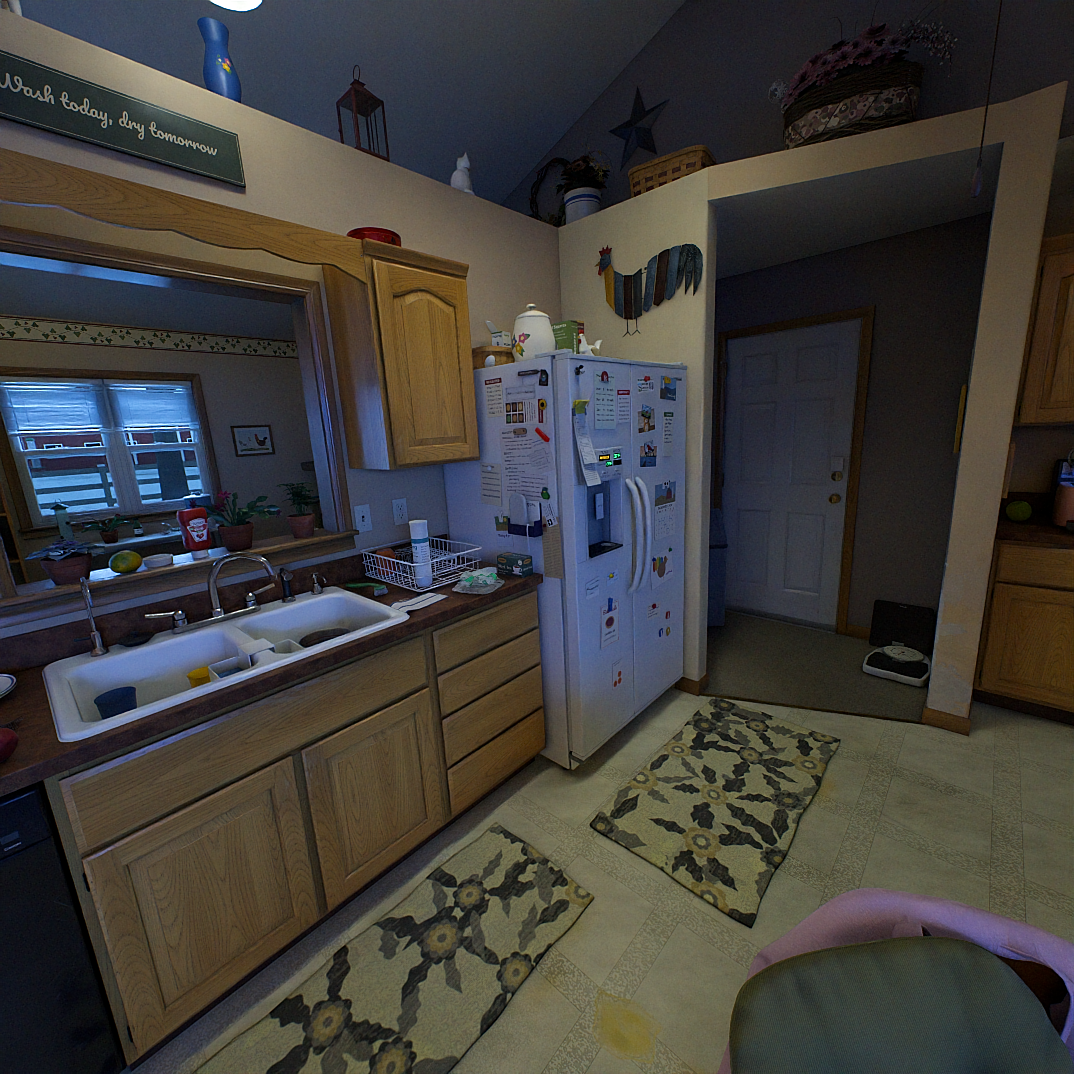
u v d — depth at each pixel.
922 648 3.035
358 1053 1.233
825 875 1.642
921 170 2.059
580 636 1.972
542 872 1.691
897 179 2.126
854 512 3.191
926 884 1.596
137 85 1.436
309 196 1.801
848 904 0.681
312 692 1.364
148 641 1.502
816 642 3.289
